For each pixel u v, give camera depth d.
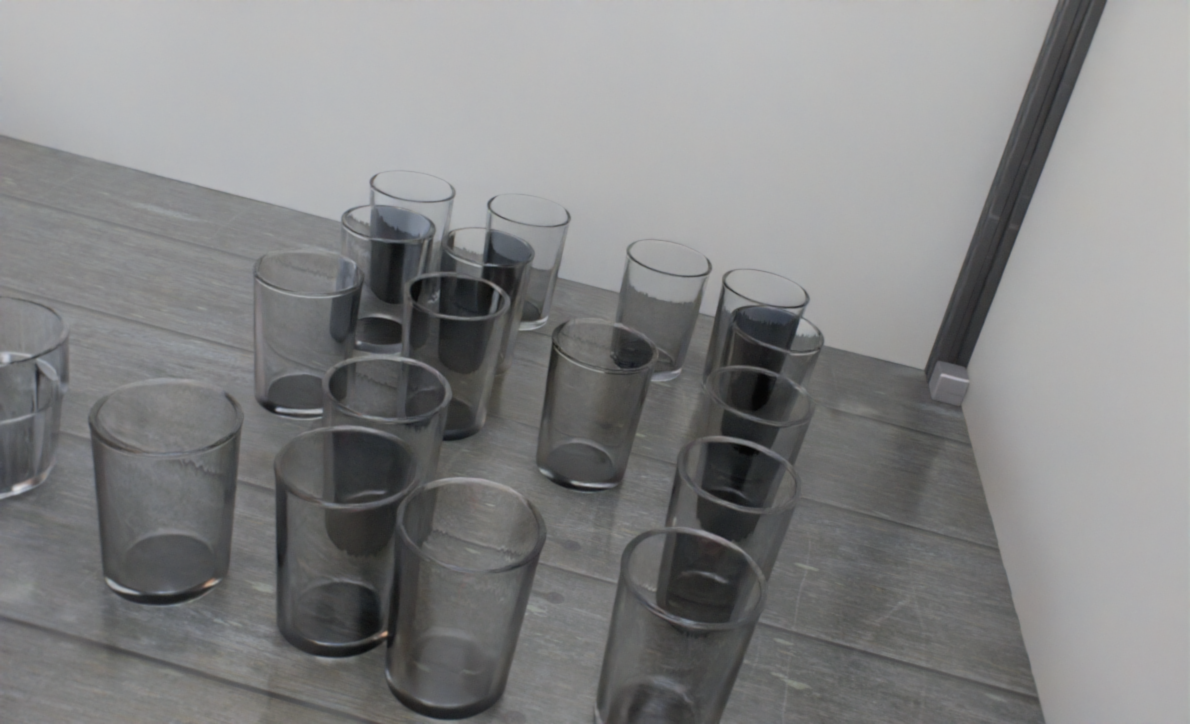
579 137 0.975
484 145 0.993
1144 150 0.677
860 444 0.860
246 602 0.571
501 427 0.776
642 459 0.775
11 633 0.521
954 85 0.902
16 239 0.884
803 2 0.894
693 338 0.975
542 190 1.002
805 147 0.944
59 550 0.577
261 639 0.550
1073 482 0.658
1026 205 0.904
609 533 0.689
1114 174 0.720
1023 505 0.737
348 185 1.033
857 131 0.931
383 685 0.539
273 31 0.981
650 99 0.949
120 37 1.009
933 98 0.909
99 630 0.534
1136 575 0.546
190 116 1.030
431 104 0.985
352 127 1.007
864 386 0.957
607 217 1.002
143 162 1.059
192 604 0.562
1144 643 0.520
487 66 0.962
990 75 0.894
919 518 0.779
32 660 0.509
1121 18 0.786
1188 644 0.479
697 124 0.952
